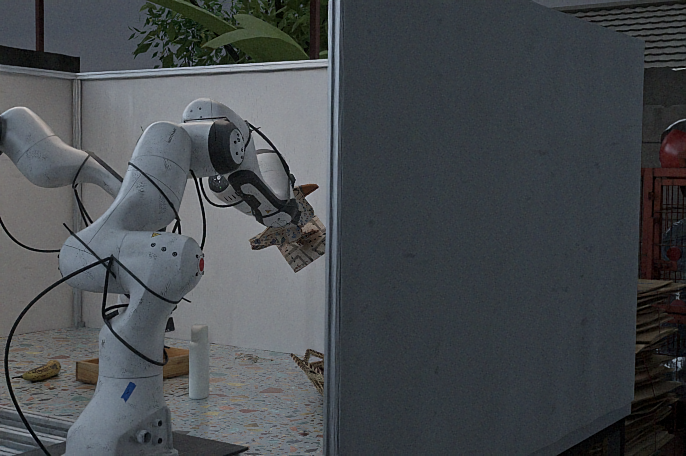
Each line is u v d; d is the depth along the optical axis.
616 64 2.312
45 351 3.054
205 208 3.228
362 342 1.477
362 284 1.470
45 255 3.435
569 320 2.146
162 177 1.871
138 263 1.767
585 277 2.207
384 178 1.512
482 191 1.781
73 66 5.463
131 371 1.785
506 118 1.840
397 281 1.551
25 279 3.373
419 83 1.579
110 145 3.441
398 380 1.564
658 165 5.841
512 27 1.845
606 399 2.353
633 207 2.439
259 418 2.261
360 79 1.443
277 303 3.088
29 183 3.370
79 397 2.447
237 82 3.141
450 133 1.678
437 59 1.625
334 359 1.436
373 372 1.510
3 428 2.026
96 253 1.785
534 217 1.972
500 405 1.865
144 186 1.852
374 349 1.510
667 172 4.604
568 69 2.075
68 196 3.503
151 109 3.336
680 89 5.755
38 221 3.407
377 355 1.518
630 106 2.391
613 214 2.338
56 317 3.483
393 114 1.524
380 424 1.532
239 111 3.140
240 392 2.523
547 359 2.054
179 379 2.670
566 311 2.127
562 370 2.119
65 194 3.492
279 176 2.390
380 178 1.504
